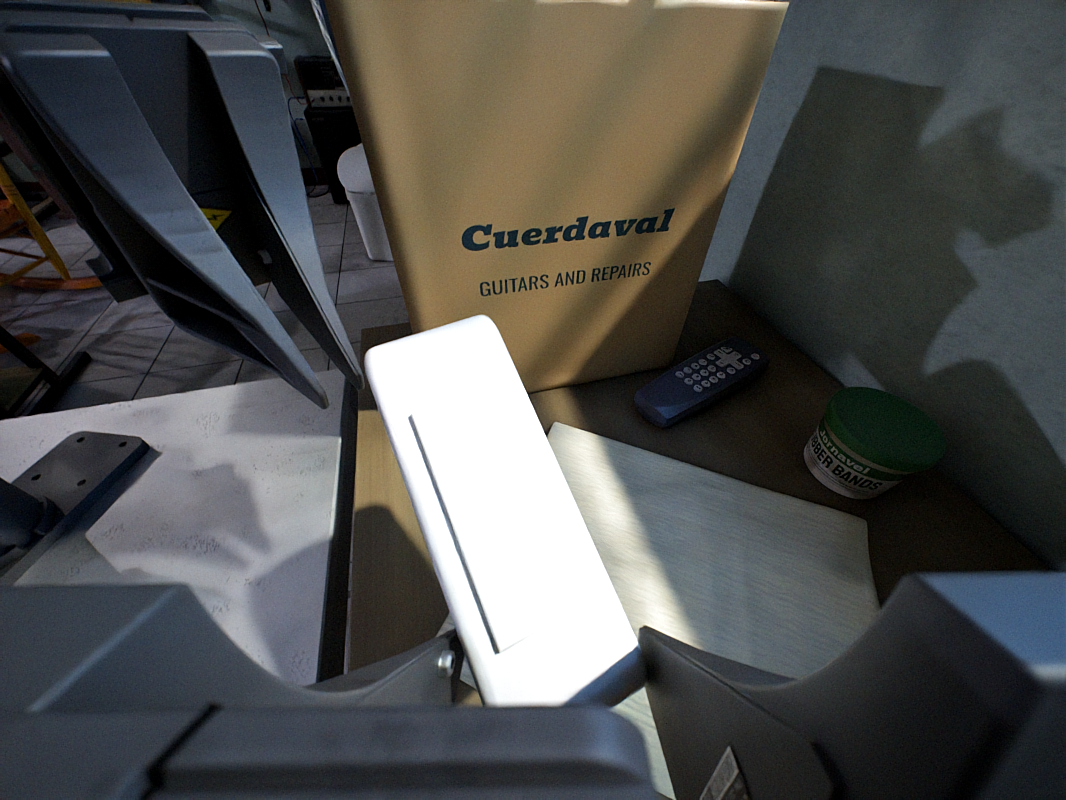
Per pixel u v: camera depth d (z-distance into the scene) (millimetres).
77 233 2164
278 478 350
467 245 263
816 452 318
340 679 76
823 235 403
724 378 374
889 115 329
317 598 284
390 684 76
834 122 372
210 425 388
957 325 312
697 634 238
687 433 353
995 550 287
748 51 233
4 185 1479
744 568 267
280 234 152
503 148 230
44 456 346
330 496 340
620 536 280
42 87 102
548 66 210
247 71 130
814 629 242
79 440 361
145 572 292
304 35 2280
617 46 213
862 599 256
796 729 54
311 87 2157
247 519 323
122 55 117
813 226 411
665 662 103
